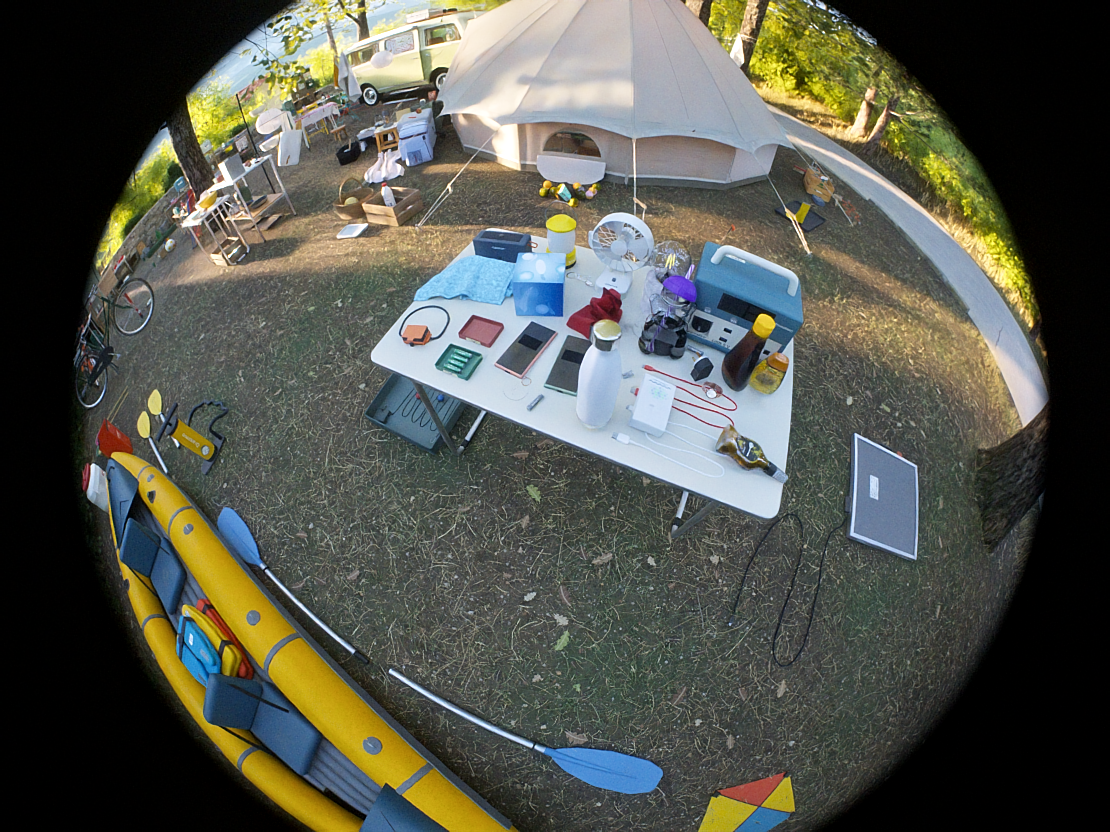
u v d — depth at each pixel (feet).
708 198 8.380
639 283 3.018
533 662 3.457
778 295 2.122
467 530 4.219
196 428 4.884
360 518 4.250
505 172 8.982
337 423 4.950
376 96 17.591
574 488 4.500
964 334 6.481
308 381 5.351
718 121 6.929
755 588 3.775
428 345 2.680
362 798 2.067
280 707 2.405
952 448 4.571
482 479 4.554
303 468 4.572
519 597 3.839
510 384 2.493
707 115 6.858
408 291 6.348
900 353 5.786
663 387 2.313
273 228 8.620
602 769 2.690
